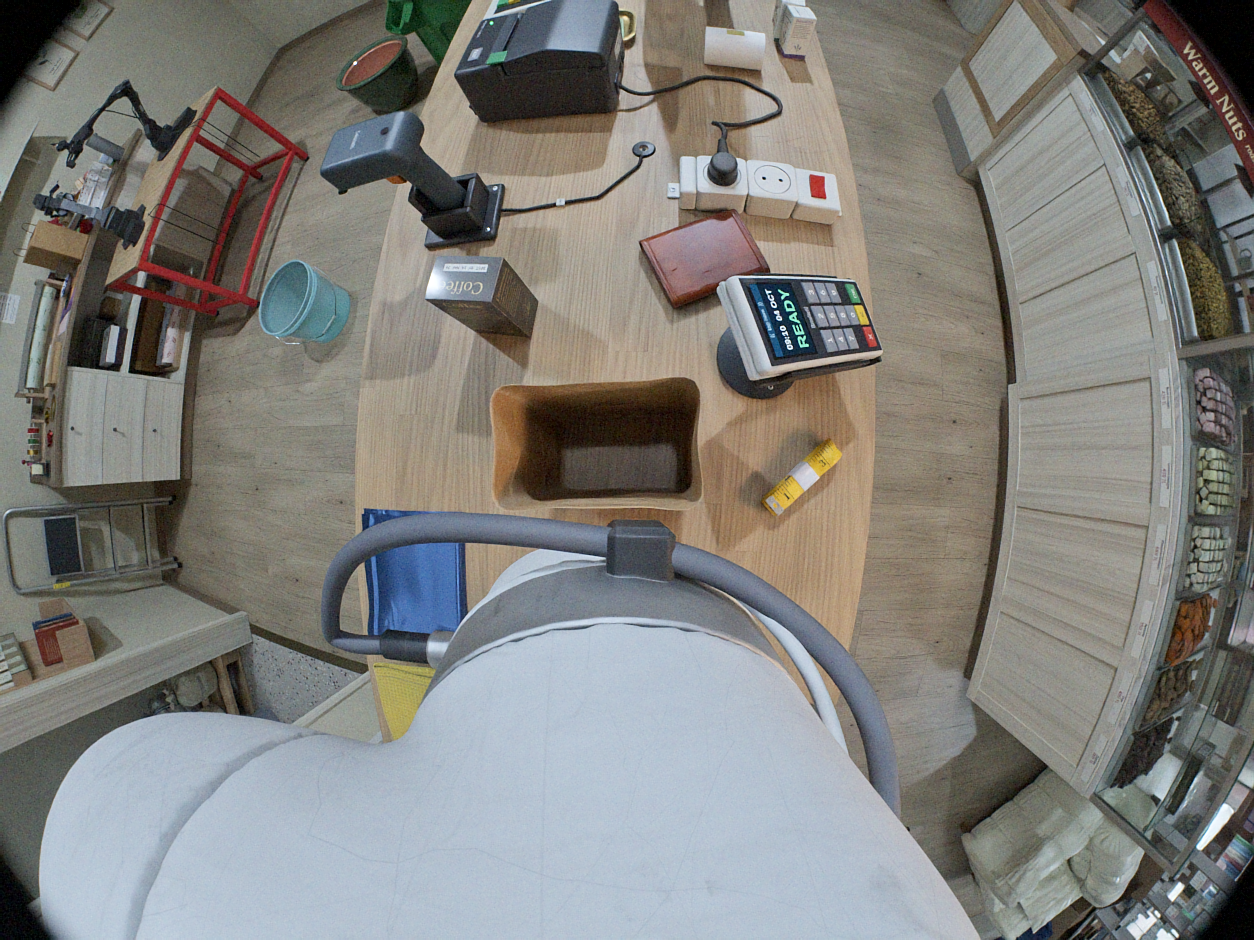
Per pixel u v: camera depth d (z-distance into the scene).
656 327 0.432
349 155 0.264
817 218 0.394
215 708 1.478
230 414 1.545
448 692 0.052
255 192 1.484
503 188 0.430
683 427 0.436
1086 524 0.749
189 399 1.541
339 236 1.432
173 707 1.184
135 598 1.313
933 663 1.293
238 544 1.579
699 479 0.271
